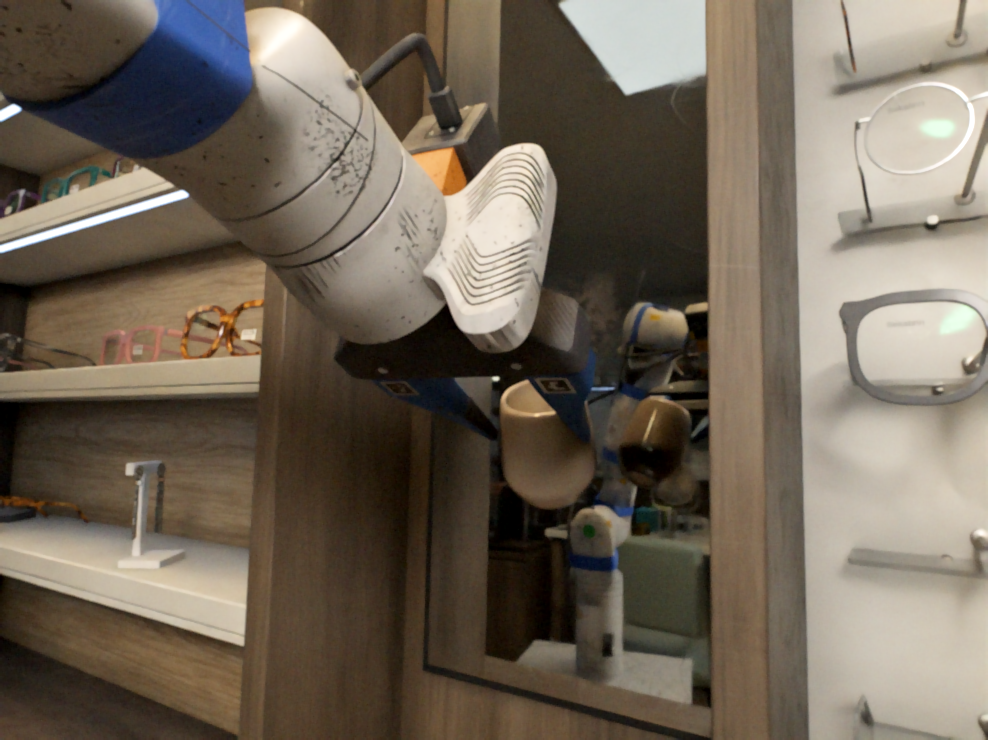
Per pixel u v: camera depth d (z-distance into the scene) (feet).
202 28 0.512
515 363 1.006
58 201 2.627
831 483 1.570
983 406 1.428
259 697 1.715
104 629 3.179
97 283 3.535
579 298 1.947
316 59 0.629
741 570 1.114
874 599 1.501
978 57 1.494
